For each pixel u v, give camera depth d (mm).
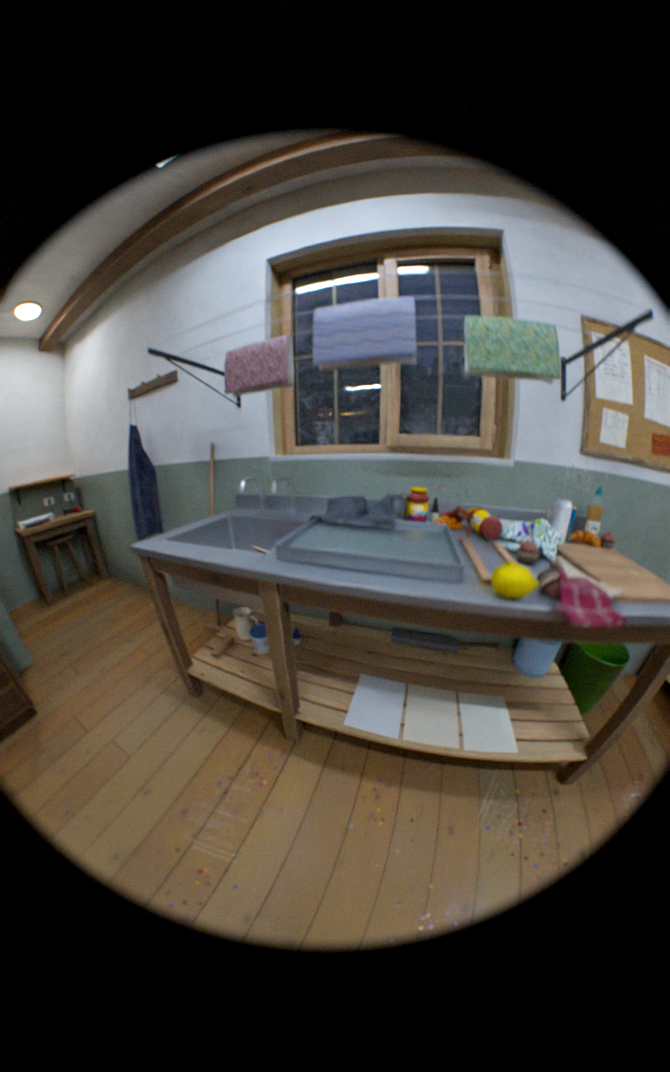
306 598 659
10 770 424
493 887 306
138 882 296
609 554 623
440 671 1050
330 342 628
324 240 818
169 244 968
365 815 645
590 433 746
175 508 1664
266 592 683
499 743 679
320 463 1211
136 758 761
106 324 1383
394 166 518
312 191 701
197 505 1578
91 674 1147
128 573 2227
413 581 569
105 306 1331
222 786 728
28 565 1720
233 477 1410
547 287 604
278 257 924
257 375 846
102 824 447
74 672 1127
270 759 859
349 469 1173
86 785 567
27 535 1524
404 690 968
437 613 547
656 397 546
